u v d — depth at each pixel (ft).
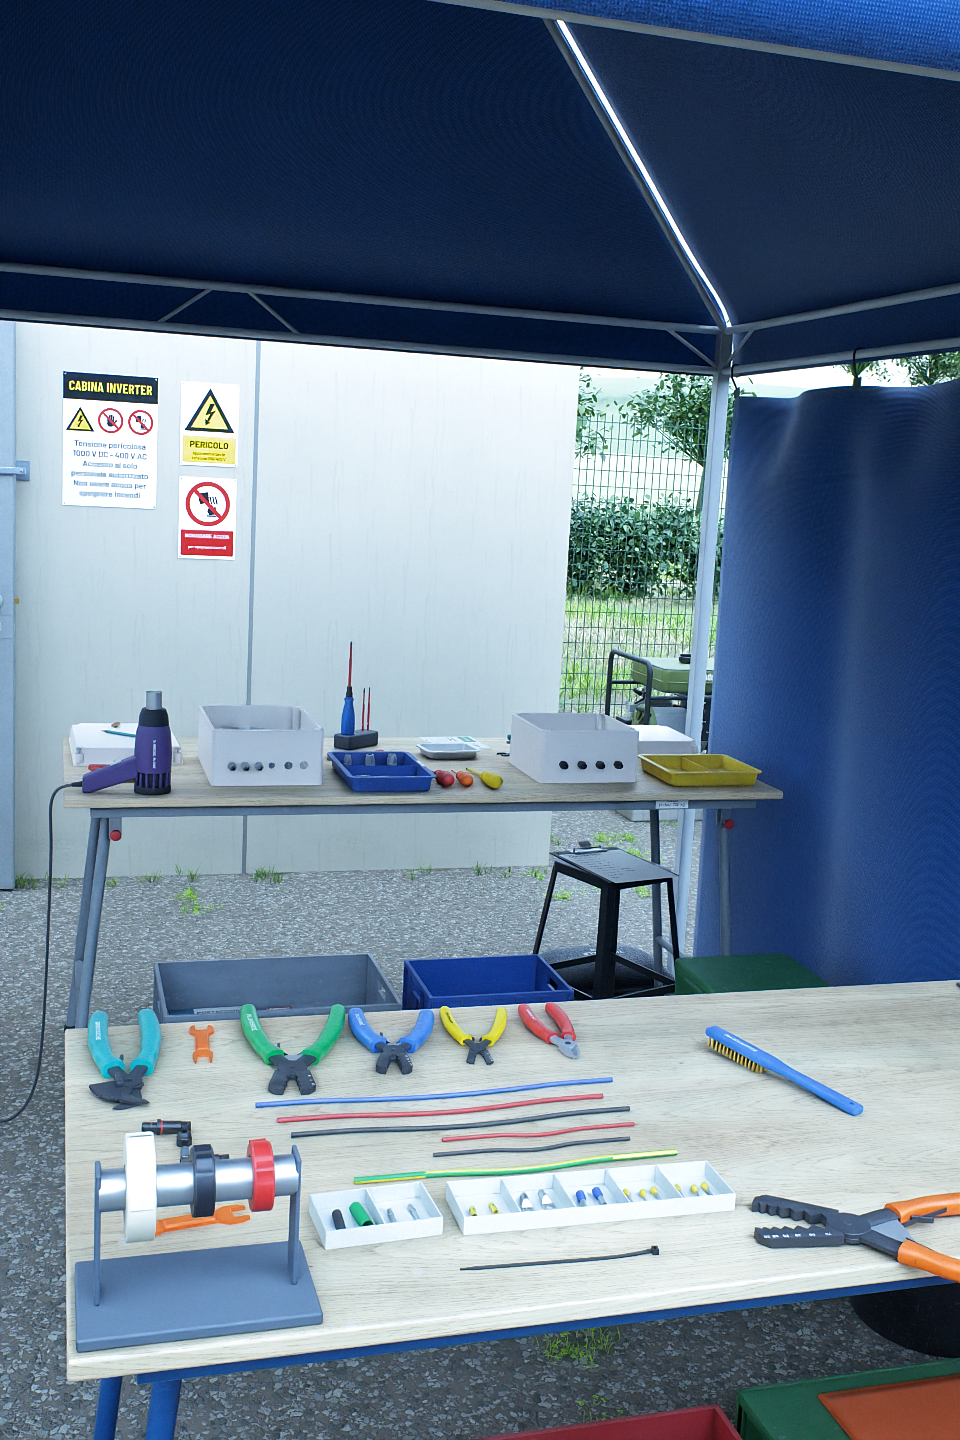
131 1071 5.807
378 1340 4.252
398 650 18.219
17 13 9.793
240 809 10.987
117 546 17.034
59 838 17.428
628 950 14.955
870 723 11.435
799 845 12.793
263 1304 4.249
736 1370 8.435
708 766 12.962
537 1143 5.463
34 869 17.407
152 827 17.723
